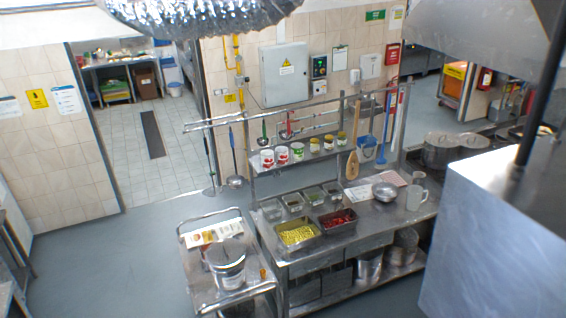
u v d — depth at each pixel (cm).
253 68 450.6
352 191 350.5
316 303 327.6
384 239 311.9
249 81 446.5
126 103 784.4
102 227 455.1
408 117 674.0
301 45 442.1
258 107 477.6
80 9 357.1
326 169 542.1
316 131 530.7
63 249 426.1
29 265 381.6
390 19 491.6
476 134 388.8
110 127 690.0
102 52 763.0
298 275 291.0
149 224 456.1
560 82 218.7
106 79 804.2
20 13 341.3
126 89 776.4
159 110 746.7
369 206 331.1
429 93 762.6
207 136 644.2
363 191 349.8
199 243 300.6
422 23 301.7
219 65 433.0
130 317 347.0
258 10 126.6
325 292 330.9
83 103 396.3
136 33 384.5
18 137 387.8
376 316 337.1
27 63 360.8
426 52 812.2
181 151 604.0
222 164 496.6
